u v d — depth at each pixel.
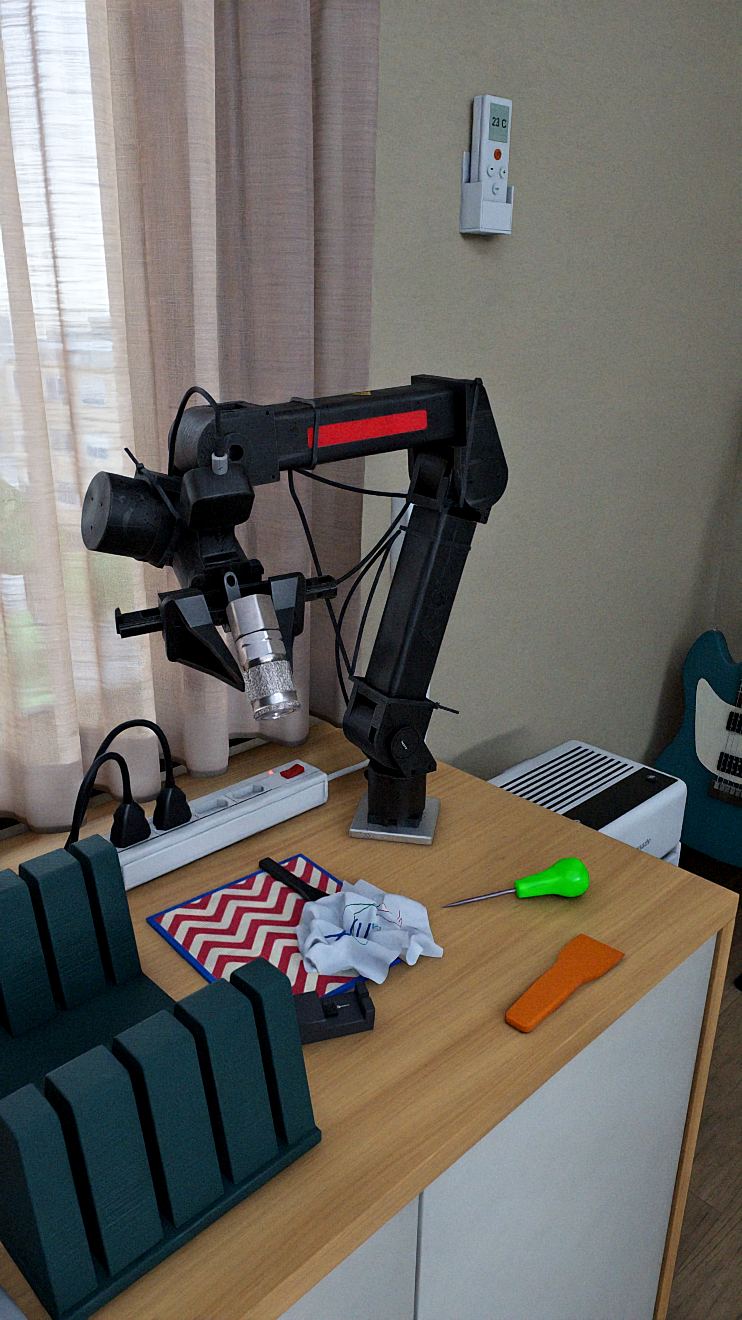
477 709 1.505
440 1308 0.697
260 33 0.849
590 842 0.987
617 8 1.300
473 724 1.508
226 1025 0.572
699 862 2.046
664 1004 0.854
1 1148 0.511
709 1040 0.956
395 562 1.265
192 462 0.753
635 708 1.880
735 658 2.003
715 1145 1.357
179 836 0.915
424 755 0.956
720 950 0.908
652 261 1.516
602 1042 0.778
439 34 1.099
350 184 0.939
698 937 0.858
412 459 0.930
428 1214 0.647
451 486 0.887
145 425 0.920
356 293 0.971
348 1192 0.595
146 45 0.796
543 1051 0.710
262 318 0.938
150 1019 0.567
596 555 1.631
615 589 1.705
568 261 1.370
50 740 0.871
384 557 0.939
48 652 0.842
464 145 1.171
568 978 0.770
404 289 1.164
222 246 0.931
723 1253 1.203
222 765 1.014
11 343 0.747
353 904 0.827
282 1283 0.540
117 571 0.874
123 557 0.869
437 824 1.016
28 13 0.733
